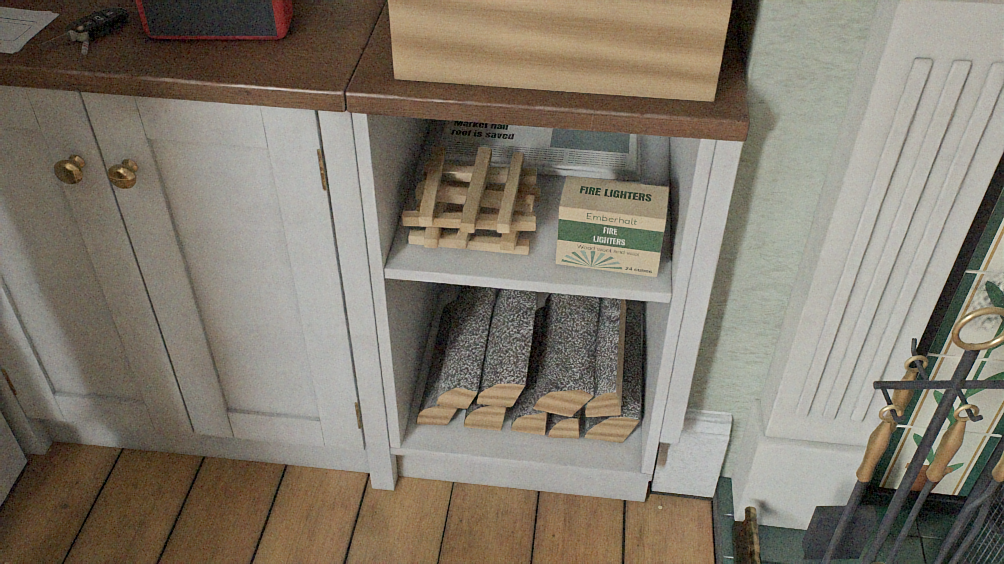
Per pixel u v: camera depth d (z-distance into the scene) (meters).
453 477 1.604
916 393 1.369
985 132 1.017
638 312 1.669
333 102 1.070
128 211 1.243
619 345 1.530
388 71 1.095
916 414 1.398
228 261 1.294
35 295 1.386
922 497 1.147
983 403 1.366
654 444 1.436
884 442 1.064
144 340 1.413
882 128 1.028
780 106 1.109
